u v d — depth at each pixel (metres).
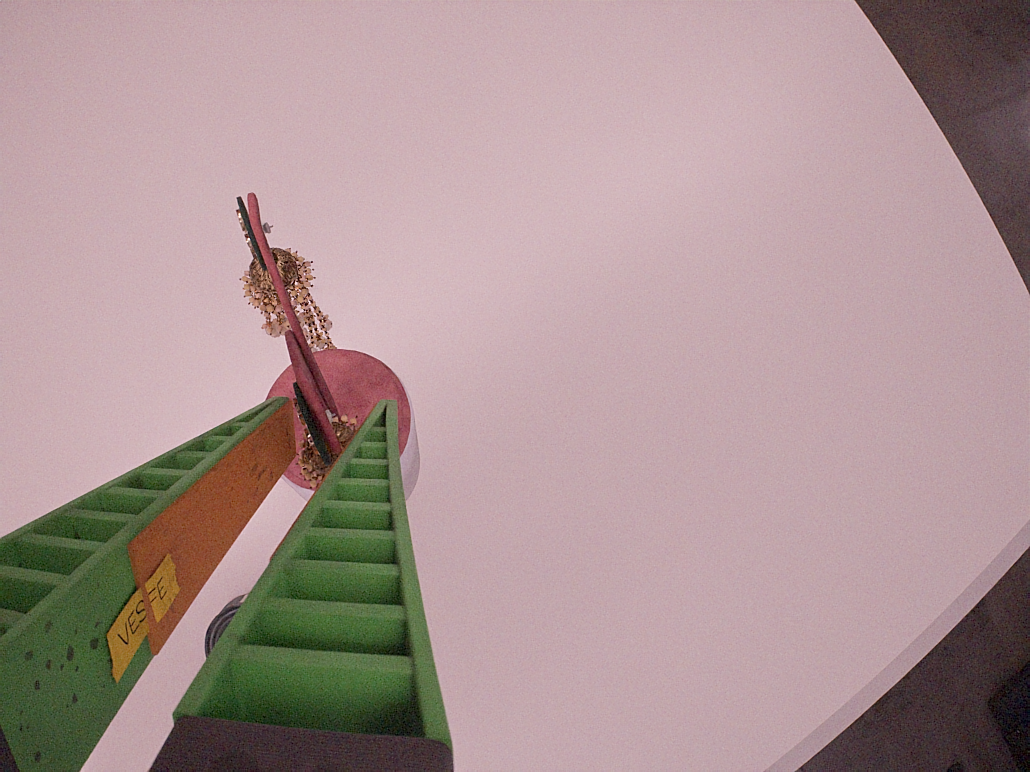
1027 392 0.639
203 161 0.533
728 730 0.609
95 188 0.522
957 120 1.448
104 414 0.531
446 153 0.557
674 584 0.596
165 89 0.526
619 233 0.577
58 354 0.524
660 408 0.587
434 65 0.553
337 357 0.208
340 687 0.063
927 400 0.622
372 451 0.125
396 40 0.548
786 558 0.608
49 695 0.063
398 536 0.089
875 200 0.607
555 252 0.572
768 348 0.598
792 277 0.598
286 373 0.205
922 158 0.612
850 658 0.623
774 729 0.616
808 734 0.621
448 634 0.573
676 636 0.598
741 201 0.590
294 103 0.540
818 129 0.597
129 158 0.525
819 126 0.597
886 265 0.610
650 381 0.585
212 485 0.110
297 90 0.540
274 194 0.542
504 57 0.560
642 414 0.586
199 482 0.106
